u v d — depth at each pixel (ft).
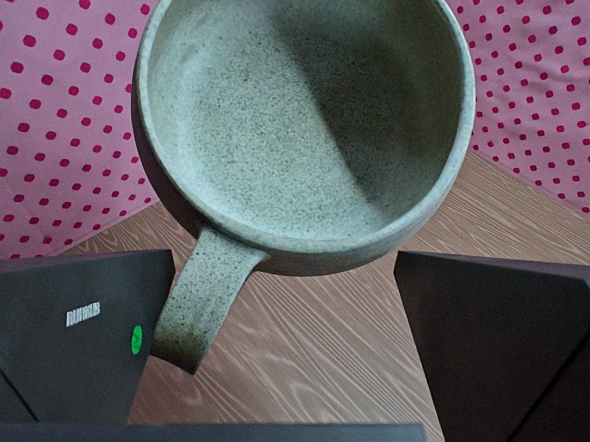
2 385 0.190
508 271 0.237
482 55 1.726
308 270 0.459
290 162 0.595
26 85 1.066
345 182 0.597
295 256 0.422
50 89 1.113
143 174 1.525
